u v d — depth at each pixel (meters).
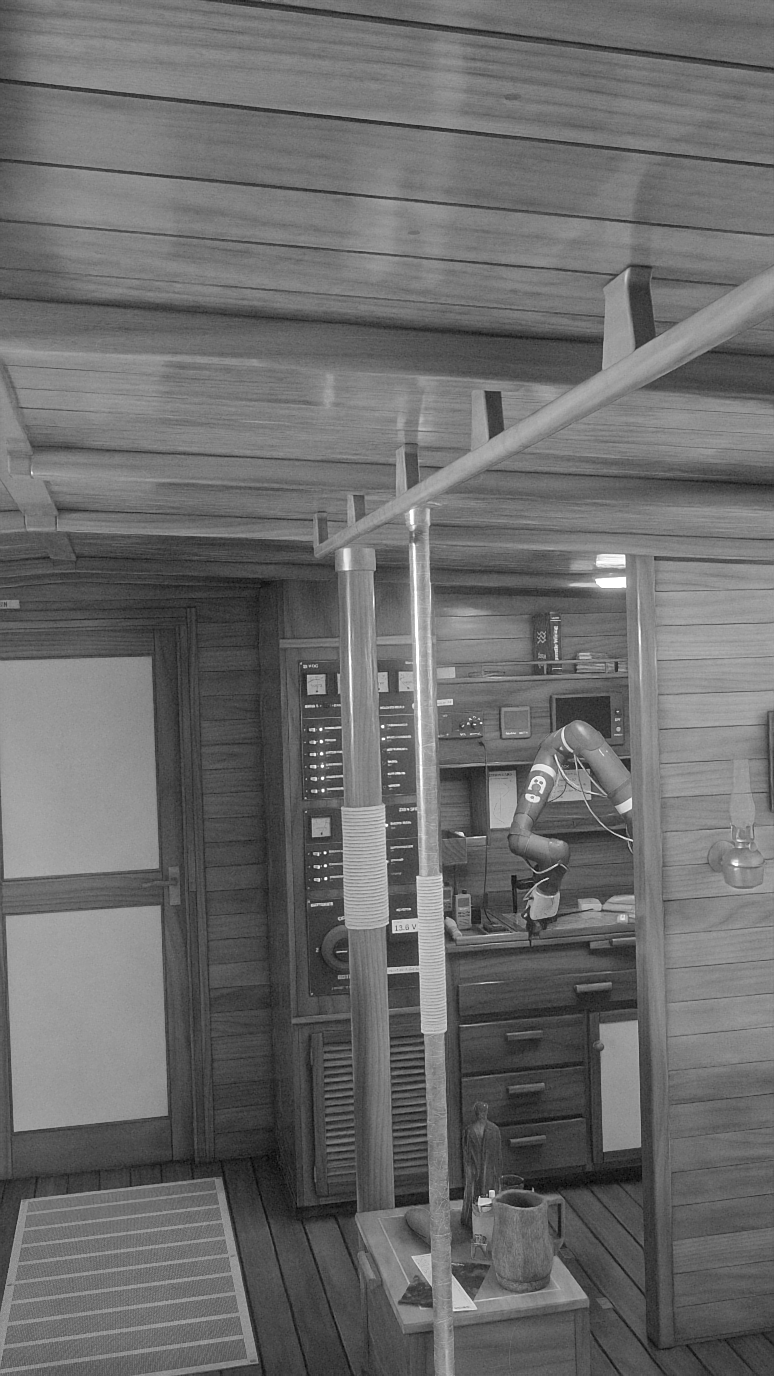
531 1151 4.222
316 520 2.572
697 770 3.300
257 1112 4.667
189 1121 4.641
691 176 0.815
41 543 3.162
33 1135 4.525
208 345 1.145
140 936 4.604
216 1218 4.150
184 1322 3.500
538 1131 4.226
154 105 0.725
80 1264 3.860
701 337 0.875
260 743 4.650
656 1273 3.287
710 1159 3.323
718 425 1.620
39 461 1.856
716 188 0.834
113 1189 4.404
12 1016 4.514
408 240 0.945
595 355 1.223
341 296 1.090
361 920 3.099
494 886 4.847
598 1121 4.271
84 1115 4.572
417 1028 4.133
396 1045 4.130
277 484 1.931
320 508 2.520
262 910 4.660
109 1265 3.847
